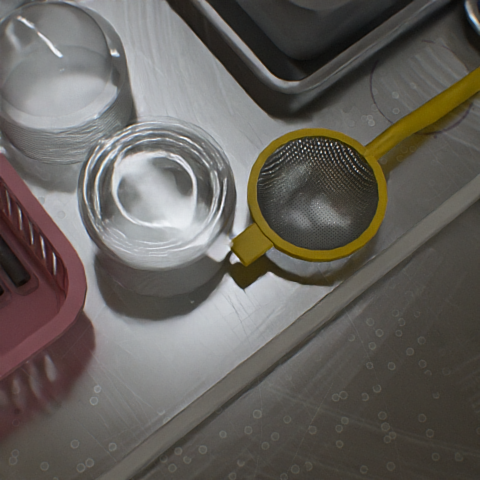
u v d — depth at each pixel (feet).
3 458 1.930
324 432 1.972
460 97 2.142
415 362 2.023
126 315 2.028
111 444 1.947
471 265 2.094
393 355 2.026
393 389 2.004
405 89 2.216
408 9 2.168
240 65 2.217
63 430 1.951
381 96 2.208
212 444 1.955
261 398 1.987
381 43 2.250
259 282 2.062
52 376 1.983
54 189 2.107
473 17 2.213
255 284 2.061
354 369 2.014
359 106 2.198
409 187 2.143
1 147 2.132
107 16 2.241
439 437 1.978
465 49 2.254
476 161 2.169
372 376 2.011
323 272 2.075
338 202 2.116
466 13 2.219
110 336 2.014
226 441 1.958
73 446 1.942
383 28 2.150
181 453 1.947
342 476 1.946
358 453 1.962
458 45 2.256
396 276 2.079
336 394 1.996
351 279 2.012
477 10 2.219
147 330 2.021
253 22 2.248
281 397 1.990
